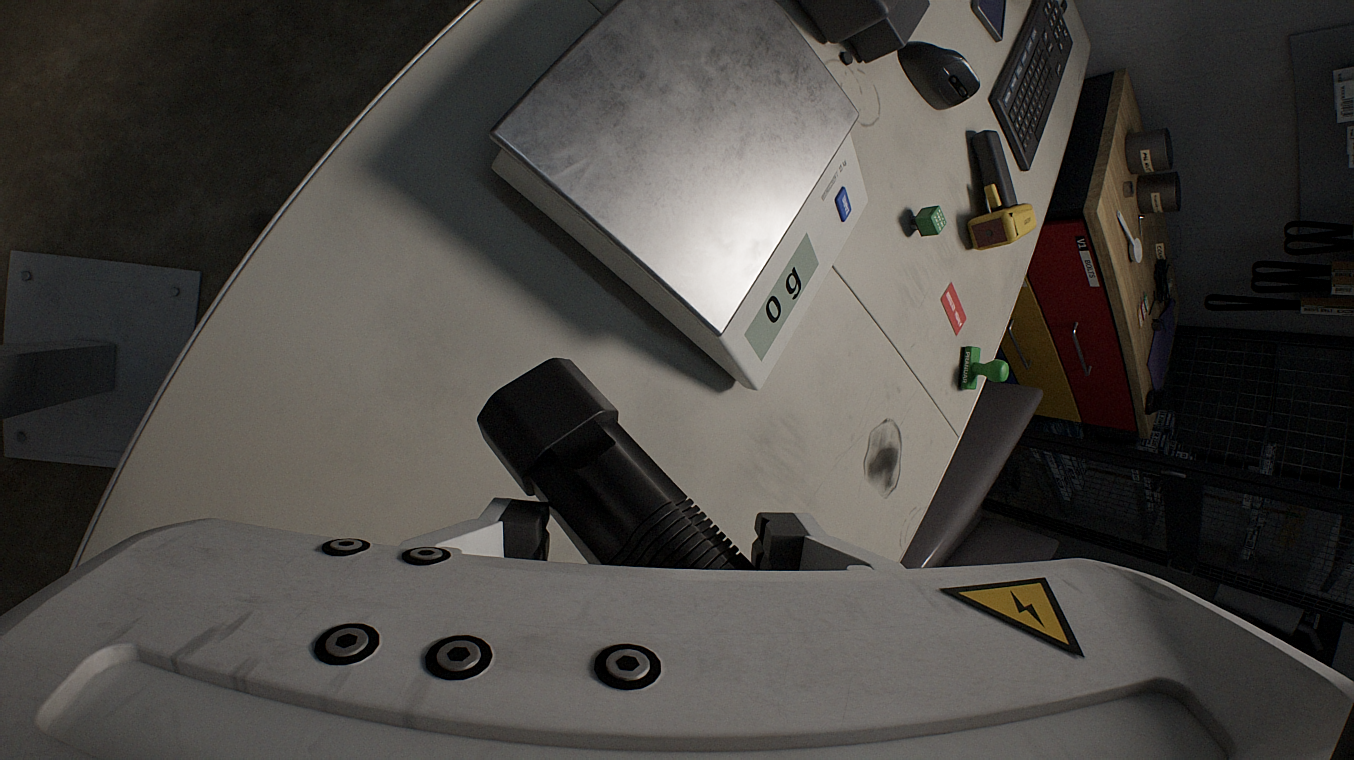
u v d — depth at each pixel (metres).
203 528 0.073
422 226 0.318
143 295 0.803
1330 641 1.412
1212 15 0.622
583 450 0.128
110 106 0.710
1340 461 1.102
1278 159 0.722
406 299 0.319
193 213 0.841
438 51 0.302
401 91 0.296
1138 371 0.989
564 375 0.139
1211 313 1.163
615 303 0.394
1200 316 1.202
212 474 0.269
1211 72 0.706
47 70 0.620
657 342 0.416
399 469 0.331
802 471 0.517
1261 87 0.648
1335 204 0.672
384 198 0.303
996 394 1.269
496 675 0.054
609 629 0.065
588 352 0.388
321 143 0.951
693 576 0.080
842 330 0.520
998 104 0.621
